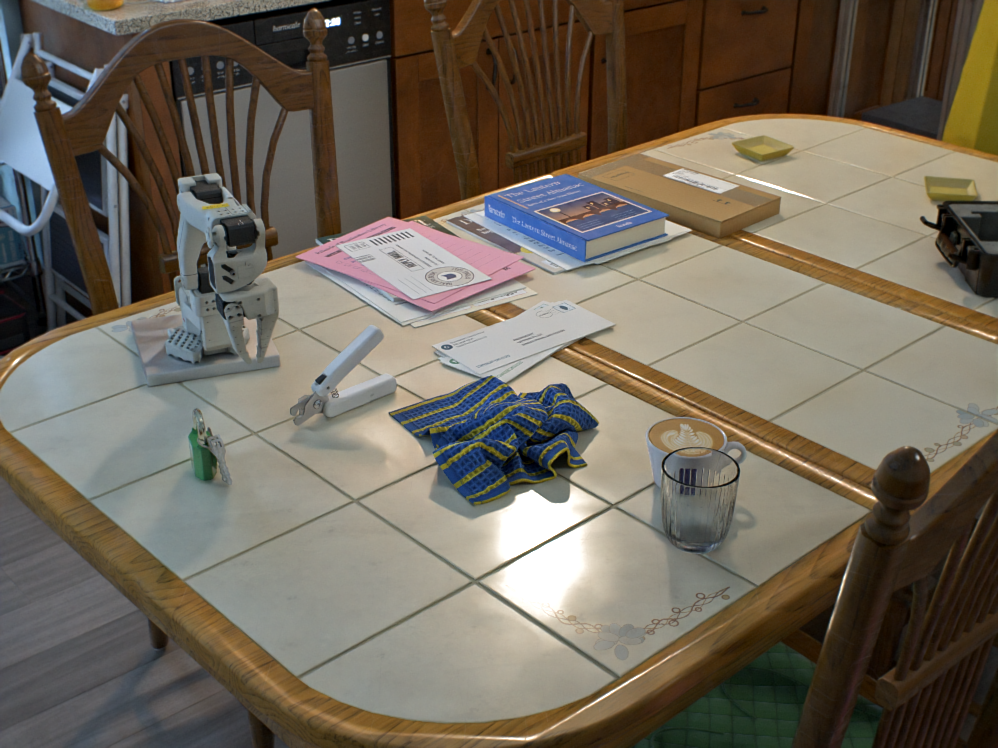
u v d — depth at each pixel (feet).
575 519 4.768
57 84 10.379
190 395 5.569
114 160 6.712
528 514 4.795
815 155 8.337
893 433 5.312
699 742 5.163
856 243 7.064
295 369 5.778
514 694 3.955
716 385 5.663
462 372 5.758
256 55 7.050
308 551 4.590
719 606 4.329
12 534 9.018
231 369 5.725
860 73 15.415
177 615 4.280
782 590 4.404
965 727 7.404
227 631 4.208
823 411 5.468
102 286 6.757
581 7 8.630
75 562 8.739
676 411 5.461
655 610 4.309
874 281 6.625
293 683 3.993
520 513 4.801
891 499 3.179
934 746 4.597
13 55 11.034
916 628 3.876
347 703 3.918
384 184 11.430
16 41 11.009
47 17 10.530
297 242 11.054
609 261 6.841
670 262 6.832
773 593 4.389
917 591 3.682
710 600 4.356
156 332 5.963
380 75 10.993
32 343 5.990
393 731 3.815
